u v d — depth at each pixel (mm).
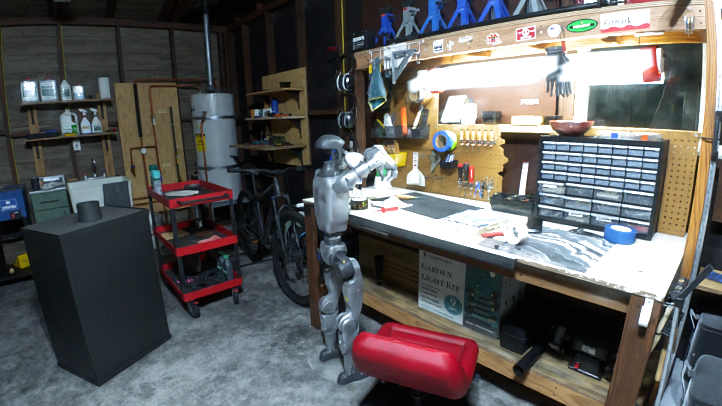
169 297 2991
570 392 1459
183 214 4750
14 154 3447
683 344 1607
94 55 3791
